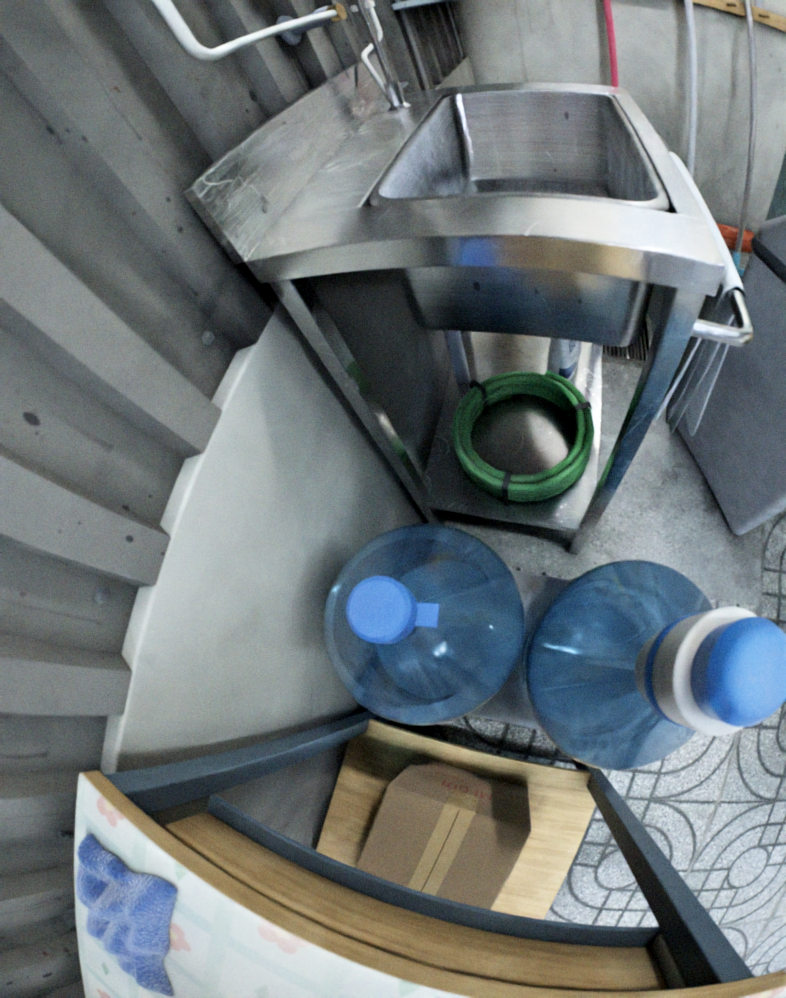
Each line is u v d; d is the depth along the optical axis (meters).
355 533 0.669
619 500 0.919
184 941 0.132
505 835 0.420
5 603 0.189
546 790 0.579
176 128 0.217
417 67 0.548
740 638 0.161
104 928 0.127
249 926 0.133
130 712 0.278
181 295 0.296
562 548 0.924
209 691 0.379
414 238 0.249
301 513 0.510
